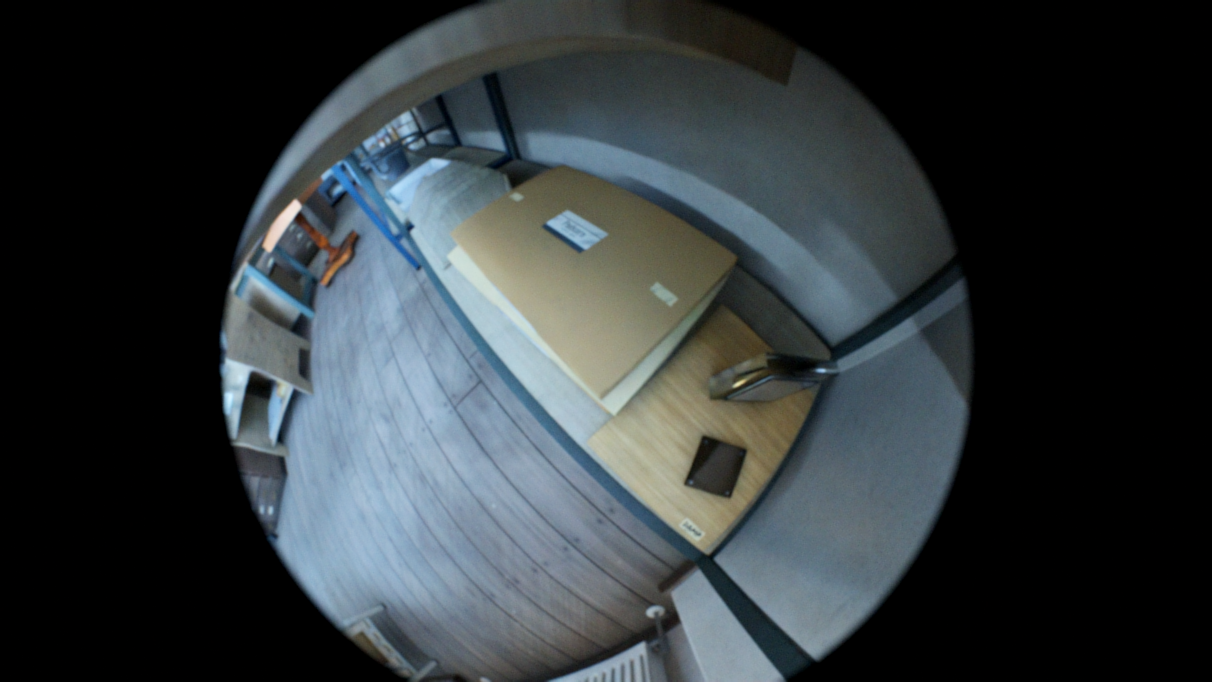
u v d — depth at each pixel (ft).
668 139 1.559
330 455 2.230
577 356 1.205
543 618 1.551
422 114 3.536
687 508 1.282
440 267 2.154
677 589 1.474
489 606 1.585
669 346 1.314
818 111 0.472
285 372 1.974
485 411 2.405
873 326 1.036
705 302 1.395
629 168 2.177
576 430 1.541
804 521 1.025
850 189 0.720
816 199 1.022
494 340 1.799
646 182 2.200
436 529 1.945
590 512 2.015
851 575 0.353
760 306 1.758
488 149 3.576
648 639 1.267
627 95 1.330
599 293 1.320
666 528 1.328
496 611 1.561
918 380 0.604
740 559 1.264
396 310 3.020
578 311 1.289
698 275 1.326
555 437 1.590
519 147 2.997
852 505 0.715
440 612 1.458
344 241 3.909
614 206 1.582
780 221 1.436
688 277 1.324
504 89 1.850
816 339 1.622
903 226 0.491
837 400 1.599
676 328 1.348
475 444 2.289
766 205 1.432
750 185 1.402
